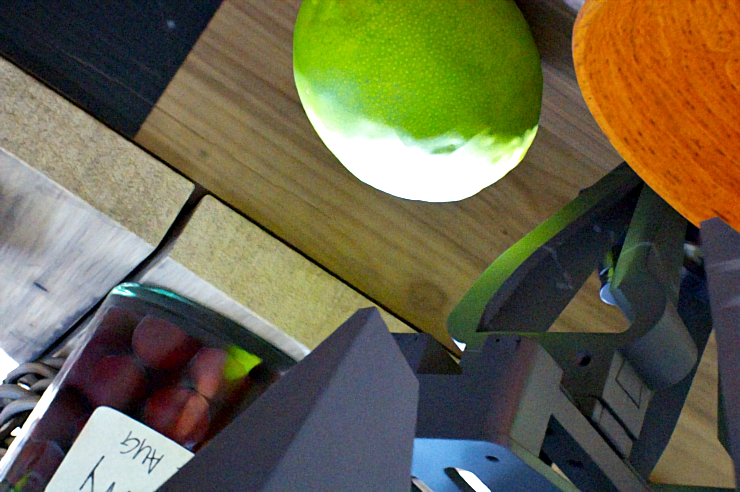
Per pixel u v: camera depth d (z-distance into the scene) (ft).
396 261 1.780
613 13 1.151
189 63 1.756
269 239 1.735
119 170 1.706
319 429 0.487
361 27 1.437
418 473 1.332
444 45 1.435
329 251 1.764
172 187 1.717
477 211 1.810
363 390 0.516
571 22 1.535
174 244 1.713
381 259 1.776
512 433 1.257
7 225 1.924
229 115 1.758
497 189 1.819
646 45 1.209
